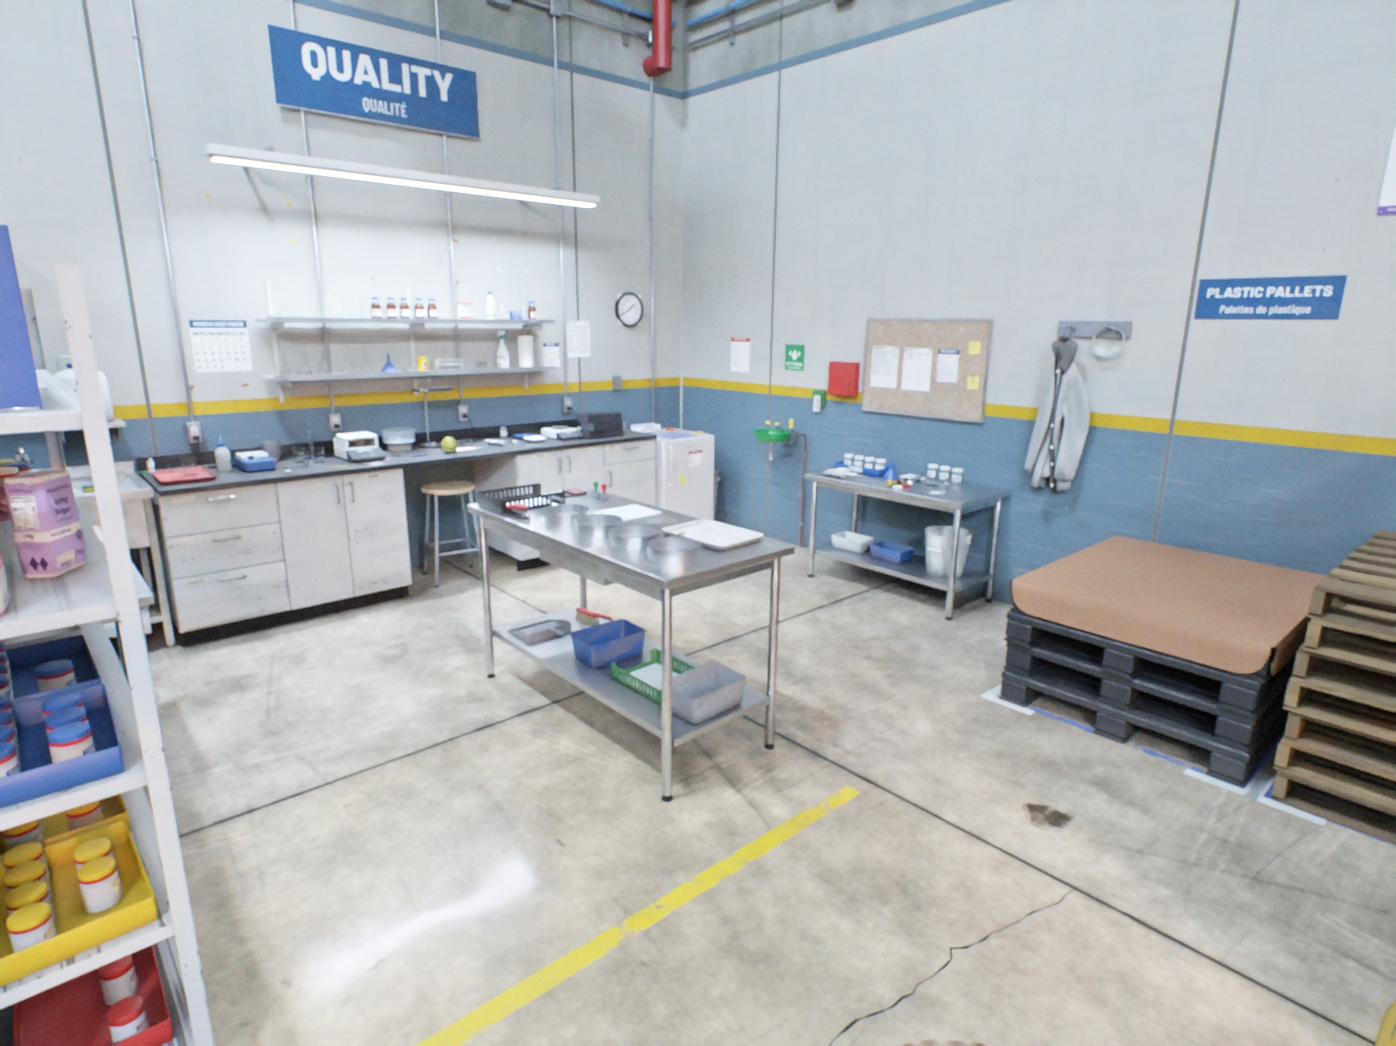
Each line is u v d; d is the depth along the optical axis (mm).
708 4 6213
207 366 4672
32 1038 1793
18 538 1587
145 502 4090
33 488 1570
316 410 5123
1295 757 3050
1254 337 3896
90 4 4036
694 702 2997
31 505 1573
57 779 1498
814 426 6075
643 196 6508
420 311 5287
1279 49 3654
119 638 3360
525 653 3723
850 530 5970
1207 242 3981
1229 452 4051
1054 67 4390
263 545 4438
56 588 1560
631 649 3617
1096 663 3503
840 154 5519
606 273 6407
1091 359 4484
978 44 4684
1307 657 2873
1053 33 4367
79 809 1882
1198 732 3214
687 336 6999
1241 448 4009
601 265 6361
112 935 1612
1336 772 2950
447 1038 1983
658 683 3370
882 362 5505
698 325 6871
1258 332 3881
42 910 1559
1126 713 3377
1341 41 3491
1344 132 3530
